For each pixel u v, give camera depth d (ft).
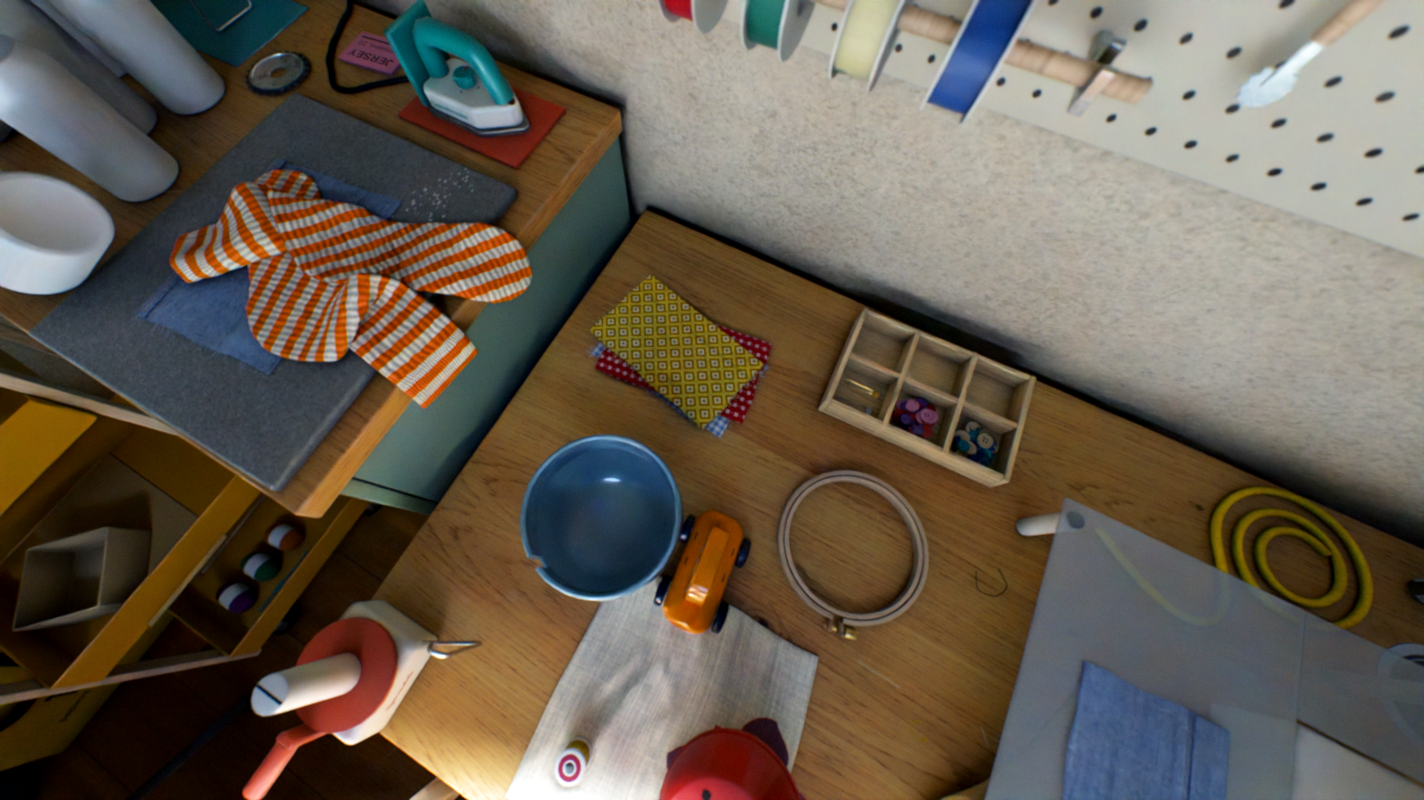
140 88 1.776
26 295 1.463
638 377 1.822
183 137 1.686
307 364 1.324
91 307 1.399
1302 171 0.958
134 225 1.552
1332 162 0.926
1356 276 1.107
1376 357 1.230
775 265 2.115
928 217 1.533
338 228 1.442
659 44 1.490
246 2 1.937
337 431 1.296
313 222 1.431
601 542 1.602
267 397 1.291
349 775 3.478
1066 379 1.827
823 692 1.462
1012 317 1.705
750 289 1.969
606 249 2.138
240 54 1.828
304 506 1.232
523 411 1.796
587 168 1.688
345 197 1.519
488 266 1.460
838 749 1.411
